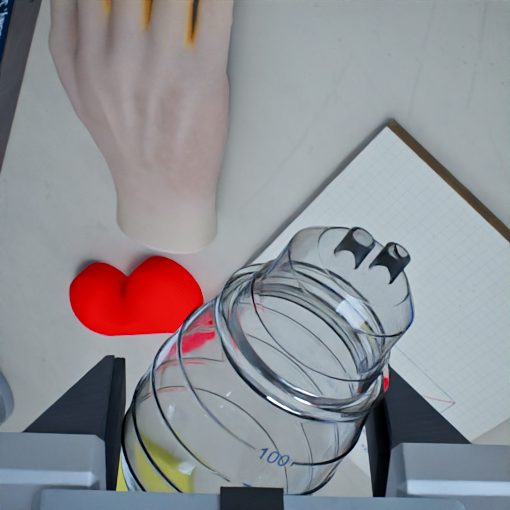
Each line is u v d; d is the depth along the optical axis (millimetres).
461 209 622
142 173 680
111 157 690
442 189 621
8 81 571
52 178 792
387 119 624
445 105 601
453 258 643
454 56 582
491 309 649
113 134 672
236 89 666
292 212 696
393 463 219
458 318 665
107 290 798
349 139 645
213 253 751
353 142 644
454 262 644
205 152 661
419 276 663
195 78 631
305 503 203
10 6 523
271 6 622
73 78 673
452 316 666
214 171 678
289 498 204
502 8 554
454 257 642
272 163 683
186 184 676
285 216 701
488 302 647
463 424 710
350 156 651
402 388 244
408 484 213
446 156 618
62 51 671
